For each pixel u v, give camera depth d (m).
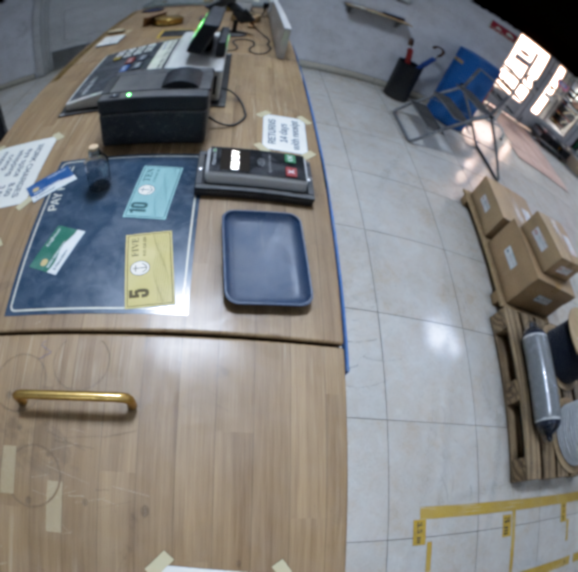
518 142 2.387
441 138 2.059
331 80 2.076
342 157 1.829
